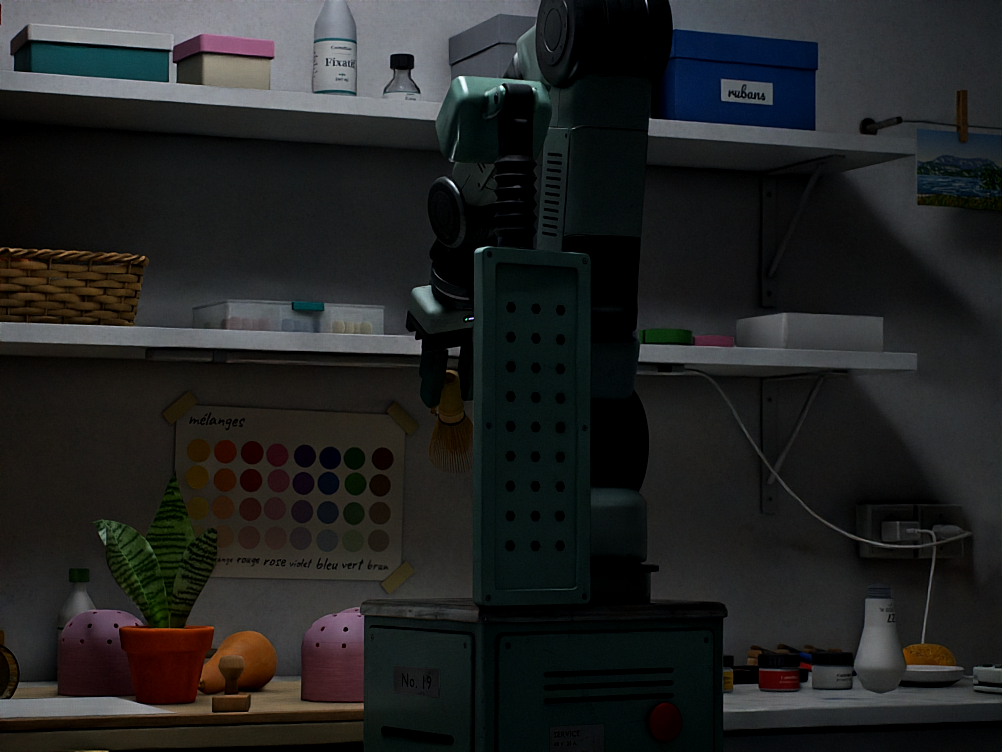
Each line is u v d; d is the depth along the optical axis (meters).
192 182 3.120
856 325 3.276
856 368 3.221
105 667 2.743
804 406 3.332
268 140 3.162
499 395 2.110
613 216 2.205
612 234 2.207
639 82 2.198
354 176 3.206
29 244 3.035
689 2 3.412
